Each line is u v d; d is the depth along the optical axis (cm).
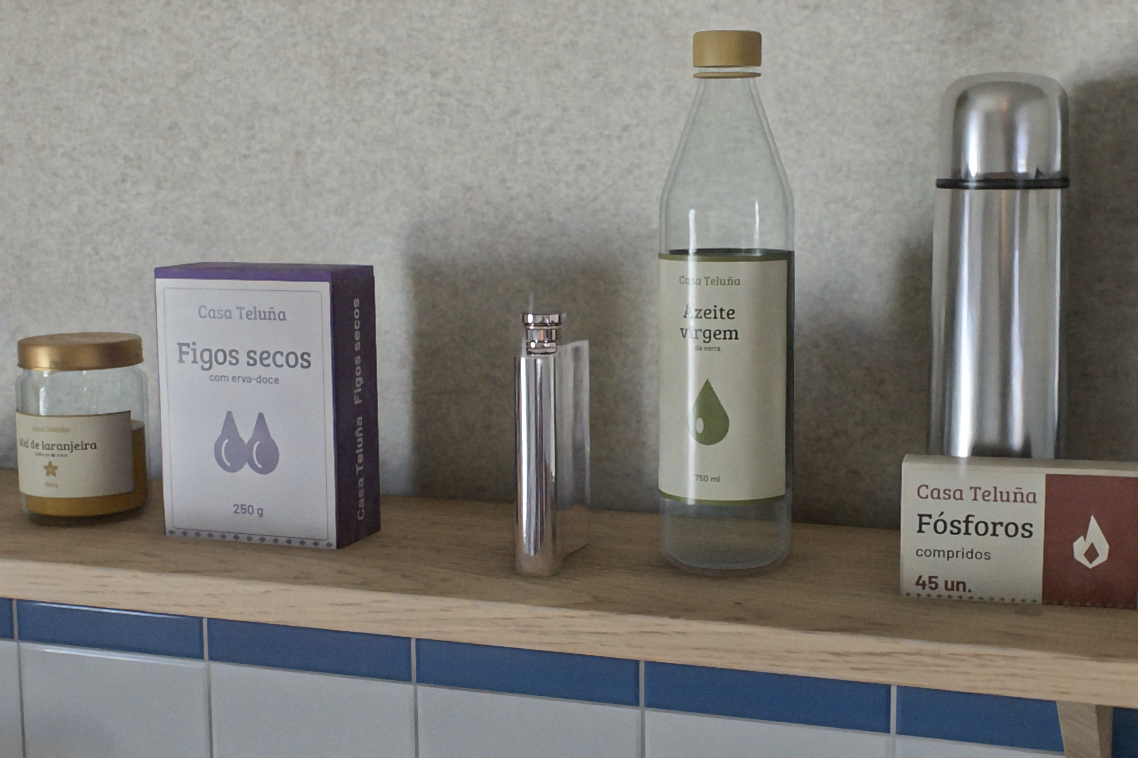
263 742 115.2
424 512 104.2
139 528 100.5
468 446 107.7
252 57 109.3
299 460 95.0
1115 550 81.5
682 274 86.6
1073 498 81.7
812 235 98.7
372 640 111.1
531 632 83.3
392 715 111.6
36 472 100.8
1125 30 91.6
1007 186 85.0
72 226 115.5
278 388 94.9
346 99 107.5
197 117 111.2
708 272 85.9
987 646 76.1
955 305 87.0
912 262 97.0
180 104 111.5
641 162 101.6
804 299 99.3
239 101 110.1
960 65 94.7
